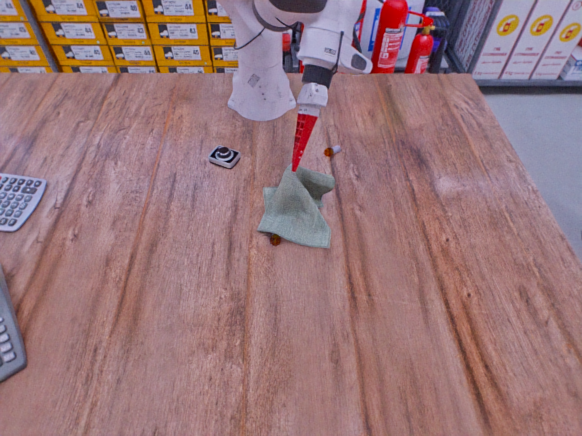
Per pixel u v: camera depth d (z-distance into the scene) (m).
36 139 0.989
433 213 0.857
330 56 0.667
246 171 0.929
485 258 0.785
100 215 0.837
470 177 0.930
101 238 0.800
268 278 0.747
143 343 0.664
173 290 0.728
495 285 0.746
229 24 2.087
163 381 0.626
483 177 0.930
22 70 2.249
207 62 2.246
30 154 0.954
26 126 1.020
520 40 2.173
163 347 0.660
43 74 1.175
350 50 0.678
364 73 0.703
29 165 0.930
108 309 0.702
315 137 1.012
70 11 2.014
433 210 0.862
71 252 0.777
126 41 2.134
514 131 2.237
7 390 0.613
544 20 2.092
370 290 0.735
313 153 0.973
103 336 0.670
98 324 0.684
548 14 2.068
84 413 0.594
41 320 0.687
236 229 0.820
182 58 2.226
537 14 2.066
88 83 1.149
